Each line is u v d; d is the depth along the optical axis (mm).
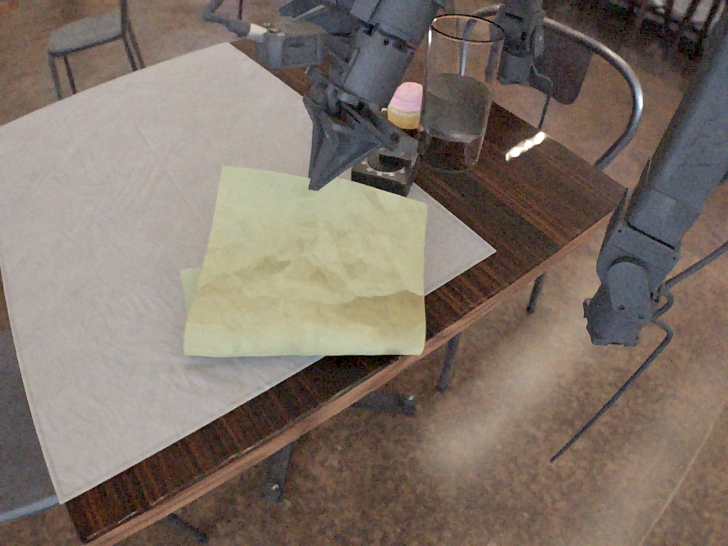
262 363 430
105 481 347
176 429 383
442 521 1018
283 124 688
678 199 316
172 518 829
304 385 418
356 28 366
